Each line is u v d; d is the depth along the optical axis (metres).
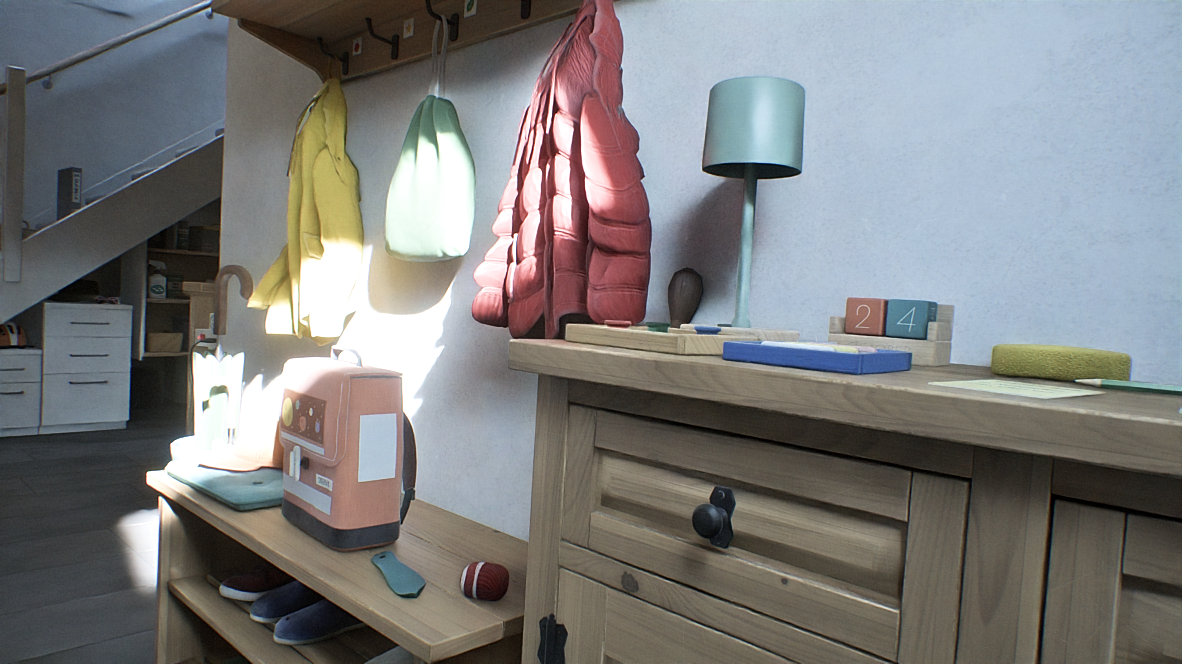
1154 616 0.425
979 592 0.484
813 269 0.955
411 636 0.916
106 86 4.854
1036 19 0.786
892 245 0.887
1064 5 0.769
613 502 0.704
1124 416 0.414
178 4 5.108
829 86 0.942
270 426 1.518
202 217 5.319
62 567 2.253
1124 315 0.733
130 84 4.947
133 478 3.271
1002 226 0.807
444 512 1.423
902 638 0.517
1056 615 0.455
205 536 1.624
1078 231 0.760
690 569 0.639
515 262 1.164
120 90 4.910
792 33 0.977
